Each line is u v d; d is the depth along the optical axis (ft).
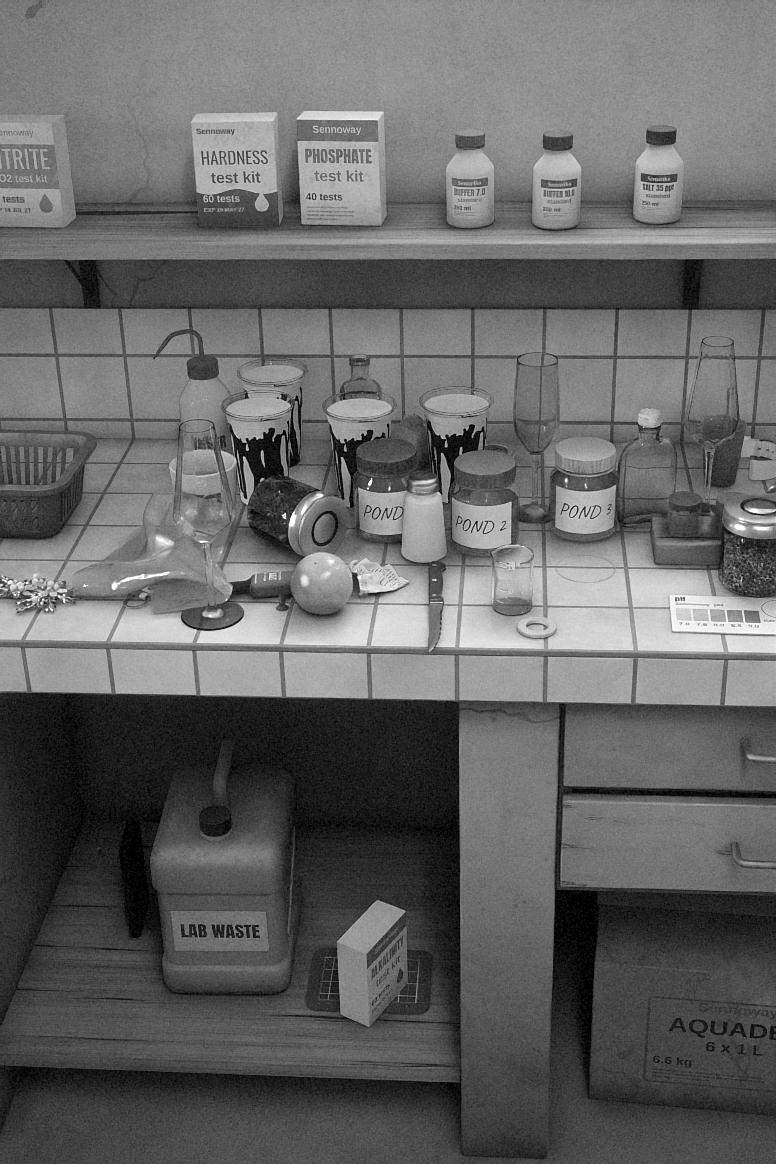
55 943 7.921
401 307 7.298
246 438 6.786
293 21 6.735
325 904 8.138
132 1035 7.348
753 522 5.979
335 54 6.787
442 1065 7.139
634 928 7.359
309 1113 7.527
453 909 8.081
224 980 7.499
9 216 6.802
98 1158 7.318
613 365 7.322
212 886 7.234
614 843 6.346
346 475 6.853
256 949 7.416
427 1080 7.157
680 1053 7.338
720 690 5.852
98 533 6.770
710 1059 7.329
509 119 6.863
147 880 8.341
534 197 6.582
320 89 6.861
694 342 7.242
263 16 6.735
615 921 7.405
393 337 7.335
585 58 6.721
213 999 7.545
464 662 5.875
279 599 6.126
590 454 6.469
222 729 8.479
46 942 7.929
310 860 8.458
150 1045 7.289
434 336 7.318
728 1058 7.310
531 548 6.555
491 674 5.891
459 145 6.528
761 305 7.172
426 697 5.959
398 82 6.823
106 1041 7.318
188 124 6.973
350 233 6.621
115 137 7.023
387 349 7.365
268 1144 7.368
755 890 6.406
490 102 6.835
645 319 7.208
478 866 6.482
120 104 6.953
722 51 6.668
